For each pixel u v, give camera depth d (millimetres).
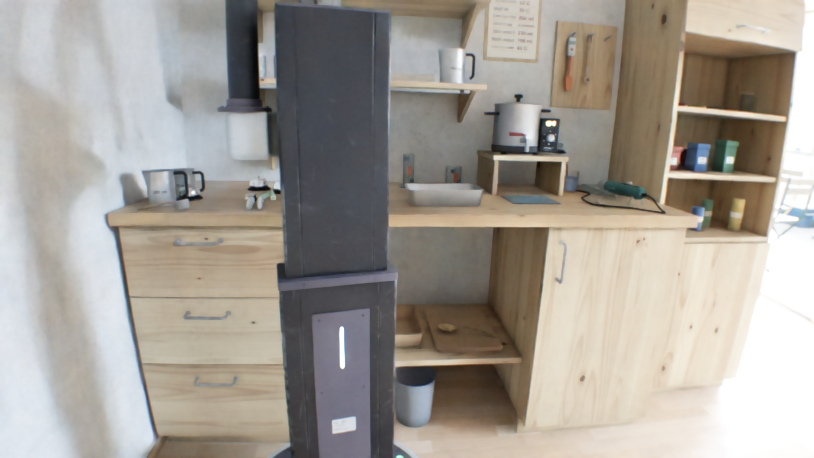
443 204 1378
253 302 1325
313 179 710
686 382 1797
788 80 1530
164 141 1560
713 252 1639
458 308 1942
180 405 1397
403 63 1750
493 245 1967
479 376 2008
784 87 1552
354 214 747
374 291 781
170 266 1271
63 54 966
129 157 1317
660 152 1575
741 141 1800
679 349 1745
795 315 2645
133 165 1343
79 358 1050
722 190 1925
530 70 1803
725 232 1734
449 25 1727
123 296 1283
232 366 1376
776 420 1637
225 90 1711
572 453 1525
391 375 839
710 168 1856
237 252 1280
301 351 767
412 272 1991
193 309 1313
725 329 1745
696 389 1892
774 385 1887
